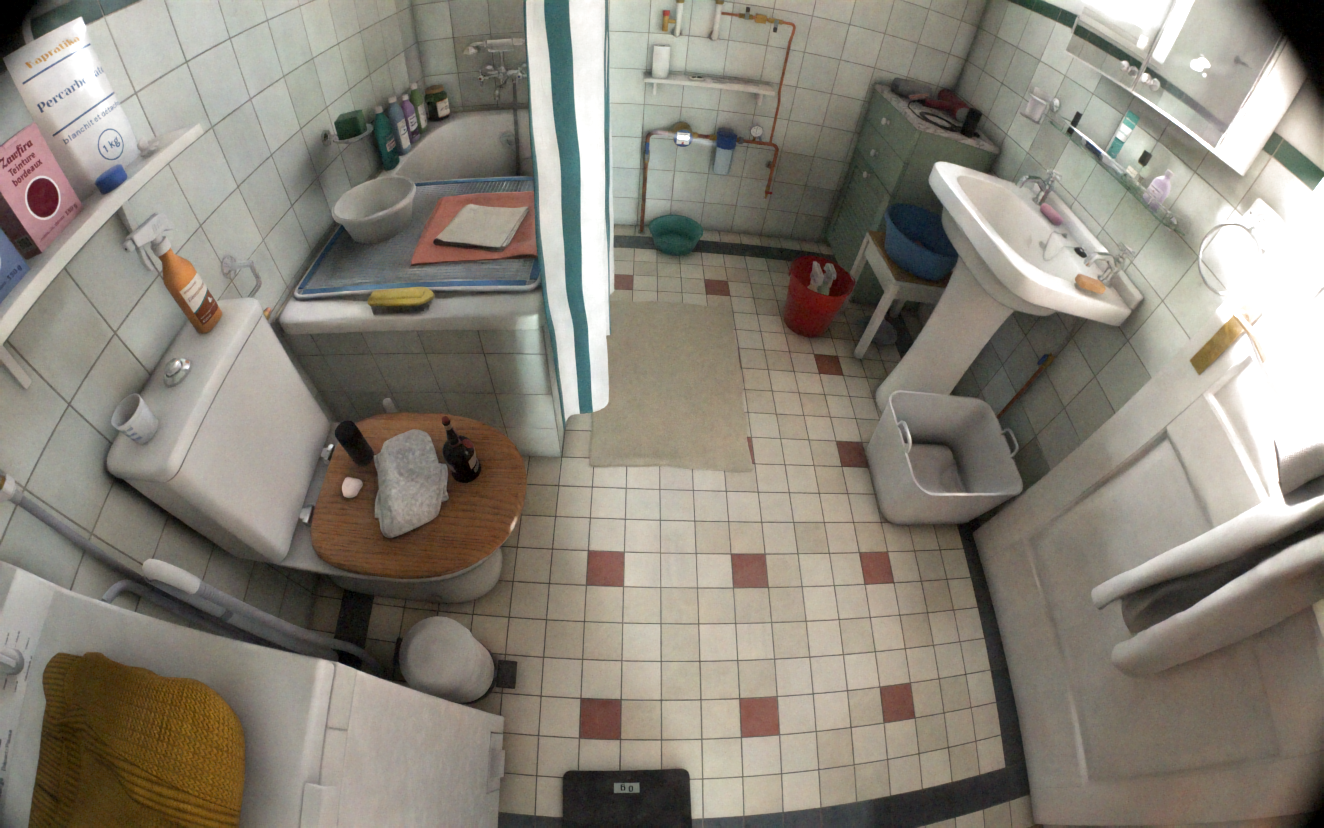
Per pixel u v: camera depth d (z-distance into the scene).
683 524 1.421
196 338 0.666
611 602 1.285
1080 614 0.956
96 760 0.234
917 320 2.010
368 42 1.120
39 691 0.277
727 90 1.658
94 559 0.504
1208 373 0.617
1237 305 0.530
